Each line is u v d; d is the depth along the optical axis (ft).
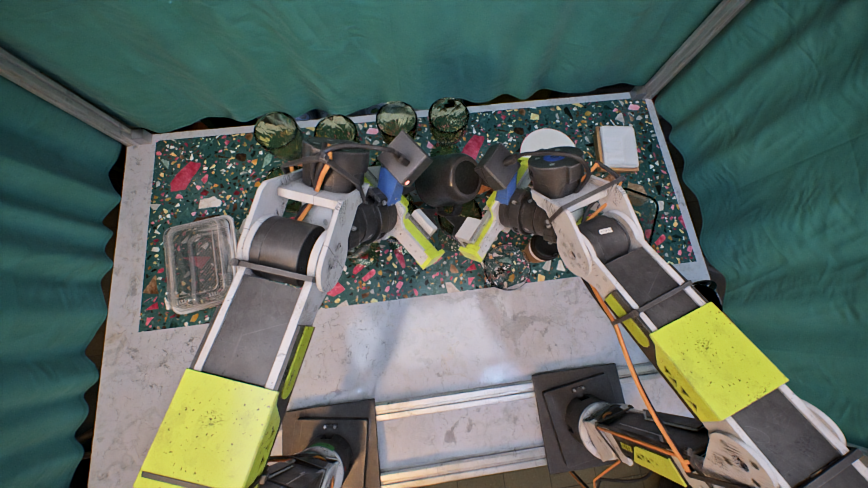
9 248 1.780
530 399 2.229
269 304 0.792
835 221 1.724
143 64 2.095
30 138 2.018
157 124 2.514
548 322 2.361
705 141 2.510
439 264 2.428
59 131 2.148
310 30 1.928
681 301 0.953
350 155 0.921
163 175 2.516
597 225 1.089
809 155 1.854
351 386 2.207
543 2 1.985
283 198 0.939
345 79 2.371
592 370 2.177
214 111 2.588
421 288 2.379
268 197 0.865
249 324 0.776
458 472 2.027
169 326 2.249
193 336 2.246
